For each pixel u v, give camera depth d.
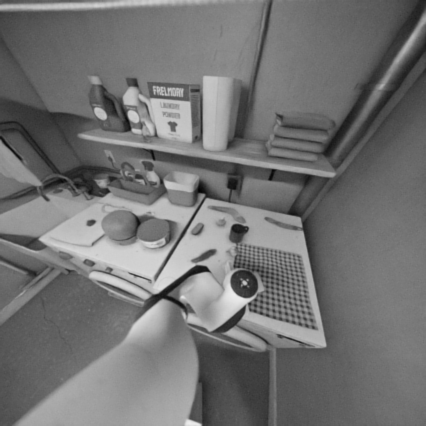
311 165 0.635
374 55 0.577
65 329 1.229
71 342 1.171
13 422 0.893
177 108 0.687
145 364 0.143
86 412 0.103
